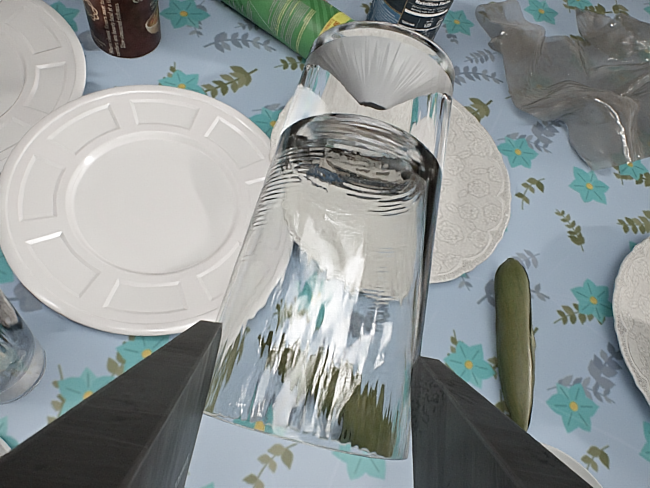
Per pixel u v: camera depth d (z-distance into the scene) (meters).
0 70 0.537
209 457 0.428
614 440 0.504
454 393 0.131
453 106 0.625
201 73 0.597
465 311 0.532
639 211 0.638
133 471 0.072
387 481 0.447
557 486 0.091
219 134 0.548
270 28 0.609
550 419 0.500
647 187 0.658
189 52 0.606
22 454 0.072
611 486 0.484
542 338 0.536
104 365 0.442
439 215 0.566
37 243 0.455
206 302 0.464
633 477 0.492
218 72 0.602
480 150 0.607
